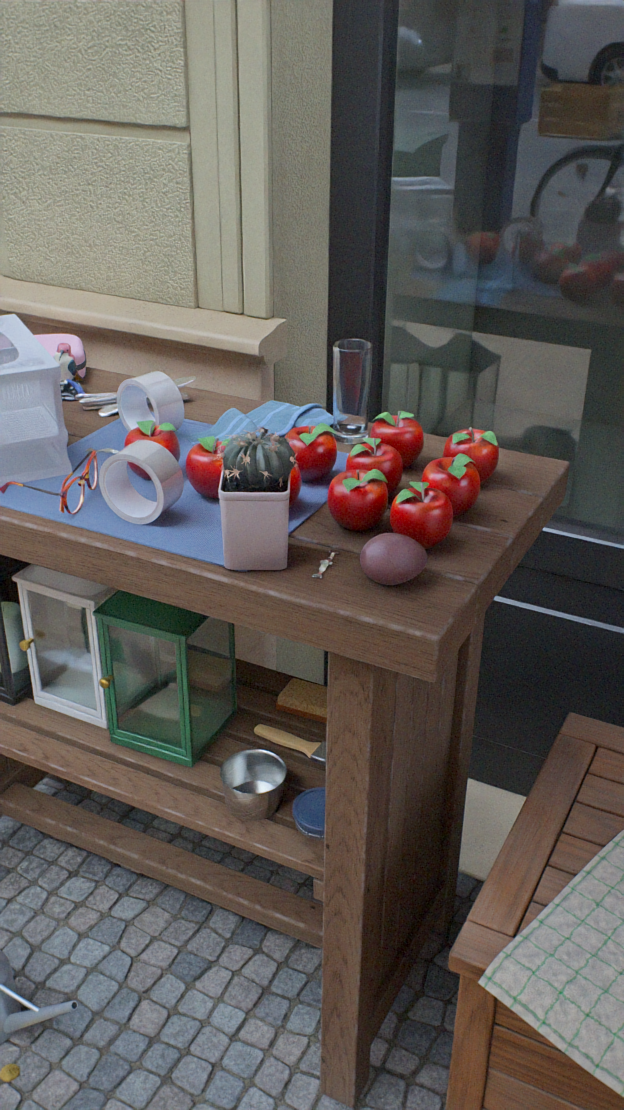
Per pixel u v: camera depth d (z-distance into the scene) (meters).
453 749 1.728
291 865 1.488
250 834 1.521
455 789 1.764
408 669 1.156
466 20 2.835
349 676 1.253
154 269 1.824
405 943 1.752
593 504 2.916
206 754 1.675
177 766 1.648
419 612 1.164
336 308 1.946
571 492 2.981
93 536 1.311
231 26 1.580
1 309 1.928
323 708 1.737
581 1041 1.129
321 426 1.430
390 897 1.608
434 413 3.344
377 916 1.498
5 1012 1.712
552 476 1.478
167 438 1.416
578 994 1.154
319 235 1.861
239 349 1.727
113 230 1.828
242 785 1.607
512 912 1.259
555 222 3.223
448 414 3.471
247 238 1.717
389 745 1.421
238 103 1.636
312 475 1.422
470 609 1.209
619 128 3.028
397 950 1.725
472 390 3.588
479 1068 1.290
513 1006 1.163
